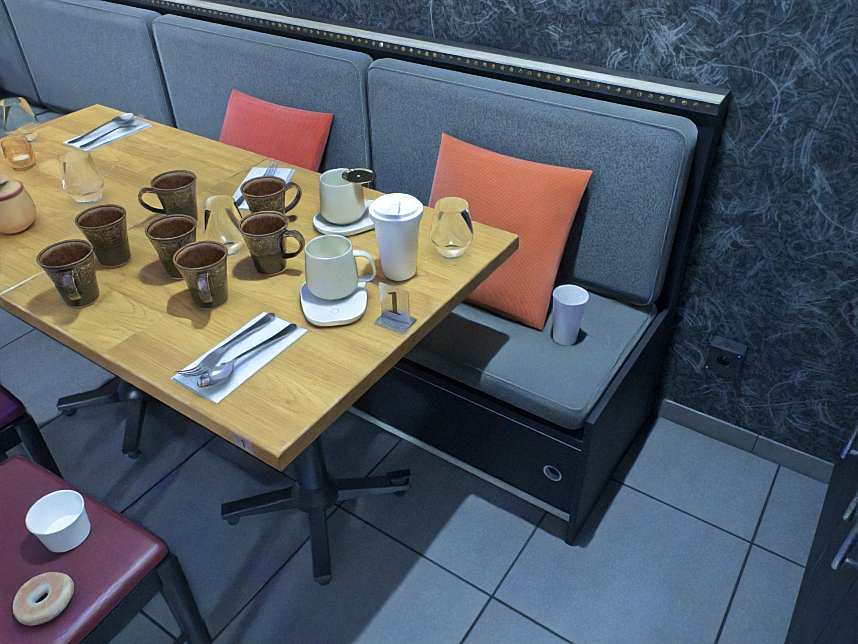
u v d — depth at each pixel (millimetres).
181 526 1752
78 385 2175
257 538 1720
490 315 1676
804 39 1332
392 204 1205
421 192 1867
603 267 1661
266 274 1292
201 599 1593
